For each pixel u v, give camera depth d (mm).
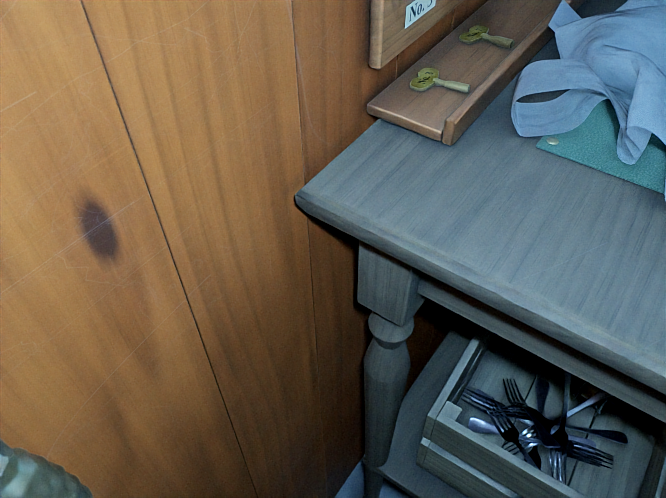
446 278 378
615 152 436
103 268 308
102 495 406
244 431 573
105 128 269
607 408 875
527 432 837
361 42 430
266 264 459
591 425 859
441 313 1160
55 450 341
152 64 276
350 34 413
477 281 363
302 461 795
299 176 441
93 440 369
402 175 428
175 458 474
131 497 442
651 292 348
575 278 357
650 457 822
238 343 479
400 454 846
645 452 828
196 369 438
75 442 354
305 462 810
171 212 335
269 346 533
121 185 293
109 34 249
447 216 397
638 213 395
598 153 435
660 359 316
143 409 401
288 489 798
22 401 301
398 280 475
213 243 384
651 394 402
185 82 299
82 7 233
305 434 750
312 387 690
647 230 383
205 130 328
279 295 503
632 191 410
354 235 418
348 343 733
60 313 296
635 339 325
